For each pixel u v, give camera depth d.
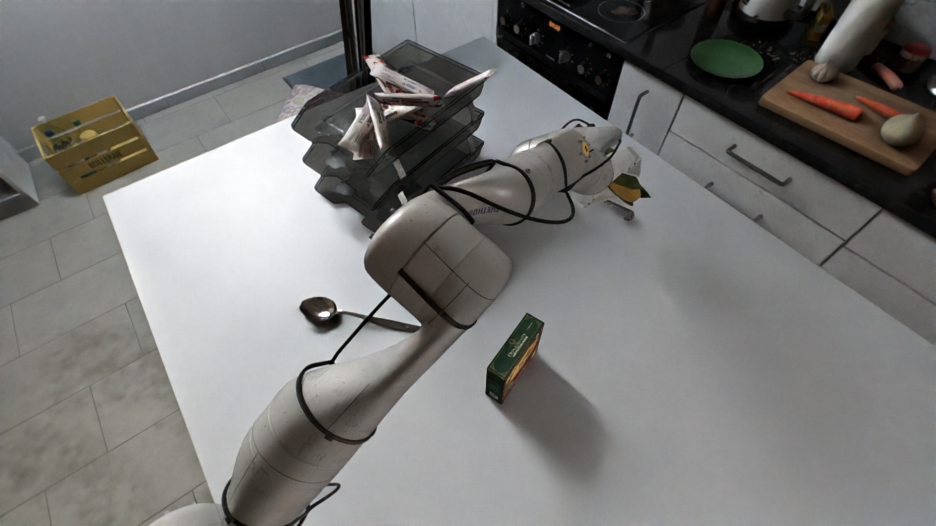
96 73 2.375
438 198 0.381
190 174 1.219
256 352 0.919
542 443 0.806
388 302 0.978
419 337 0.360
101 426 1.627
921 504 0.738
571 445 0.803
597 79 1.457
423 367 0.373
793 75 1.190
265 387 0.876
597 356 0.897
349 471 0.787
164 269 1.042
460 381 0.874
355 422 0.378
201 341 0.936
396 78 1.046
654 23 1.386
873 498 0.745
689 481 0.765
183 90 2.671
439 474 0.781
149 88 2.567
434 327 0.352
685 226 1.078
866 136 1.050
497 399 0.836
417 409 0.845
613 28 1.375
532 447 0.802
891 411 0.823
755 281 0.987
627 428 0.817
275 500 0.394
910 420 0.814
